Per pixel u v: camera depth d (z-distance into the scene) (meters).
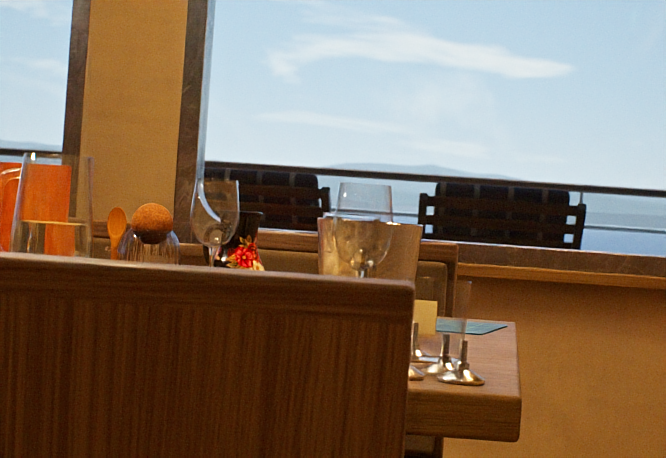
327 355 1.087
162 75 3.656
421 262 2.622
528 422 3.551
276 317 1.088
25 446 1.114
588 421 3.533
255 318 1.089
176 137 3.652
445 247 2.629
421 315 2.012
